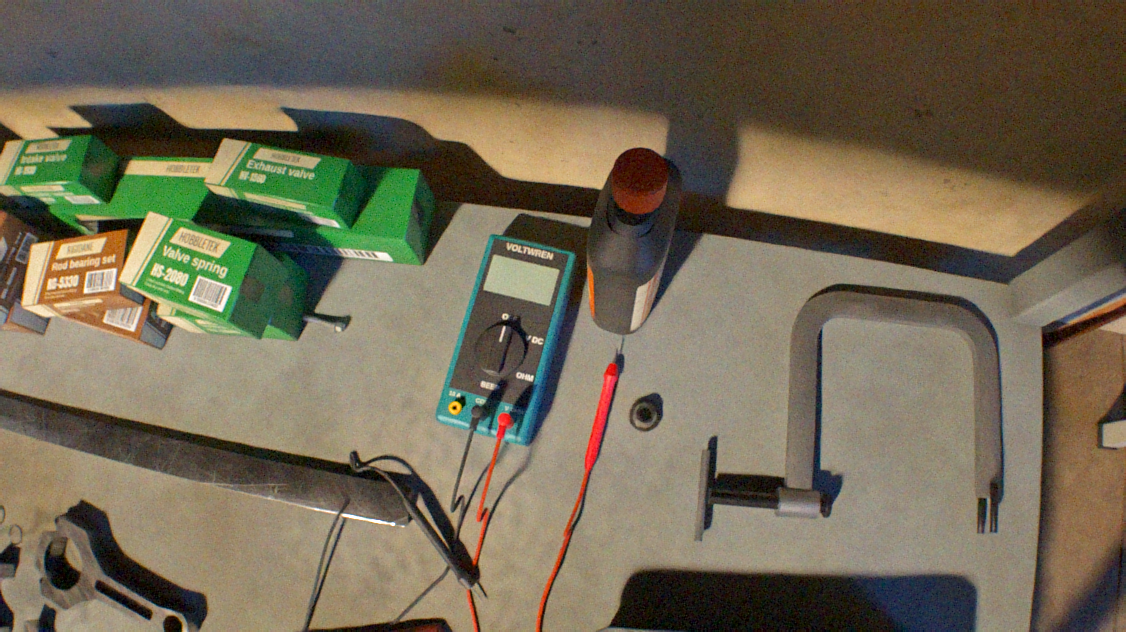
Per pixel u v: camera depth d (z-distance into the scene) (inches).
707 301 24.85
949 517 22.38
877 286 24.70
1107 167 18.69
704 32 17.61
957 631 21.30
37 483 24.14
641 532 22.89
